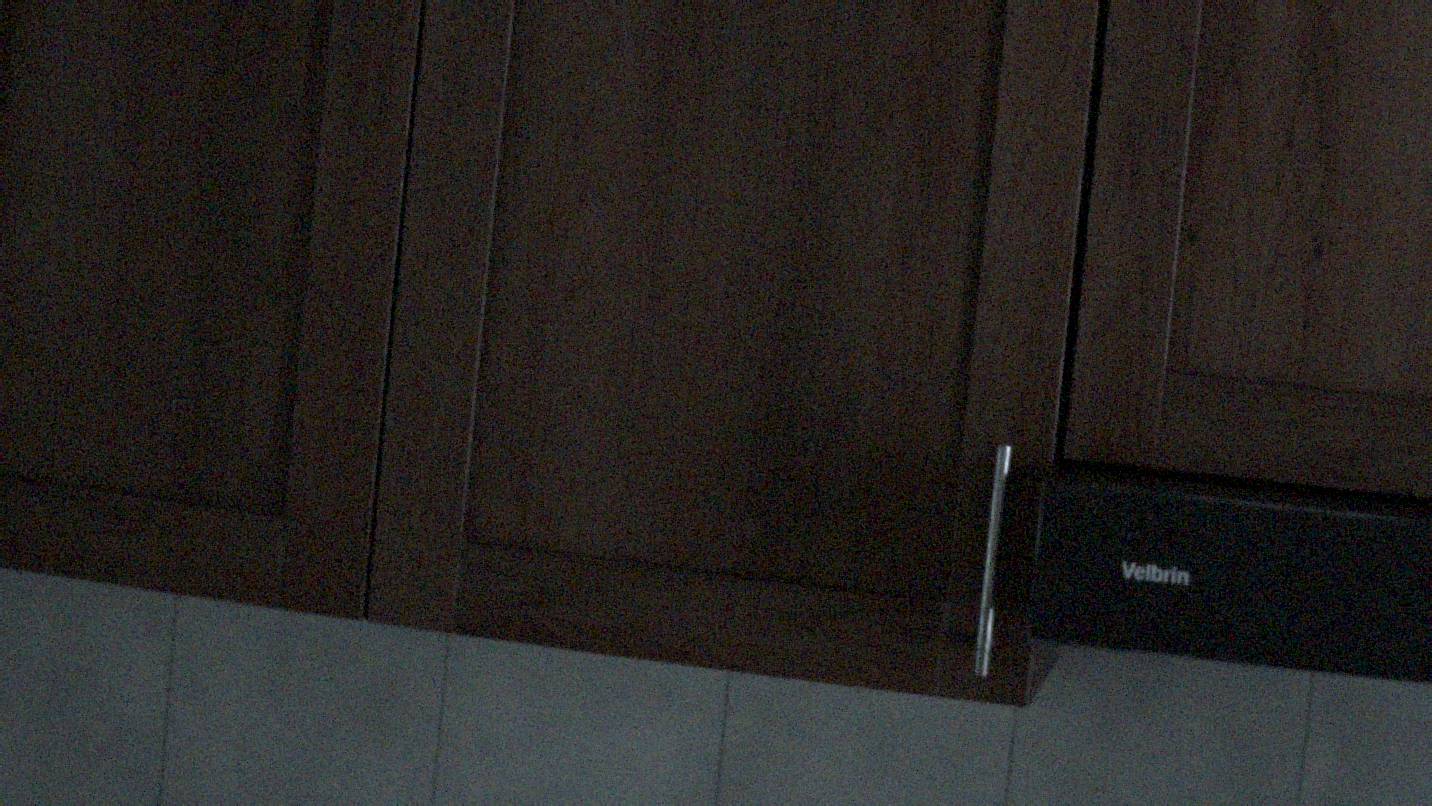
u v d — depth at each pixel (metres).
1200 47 2.879
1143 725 3.184
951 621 2.880
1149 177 2.872
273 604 2.958
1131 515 2.734
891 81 2.912
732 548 2.915
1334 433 2.844
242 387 2.976
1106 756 3.187
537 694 3.260
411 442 2.947
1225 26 2.876
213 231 2.985
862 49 2.916
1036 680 2.928
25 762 3.326
